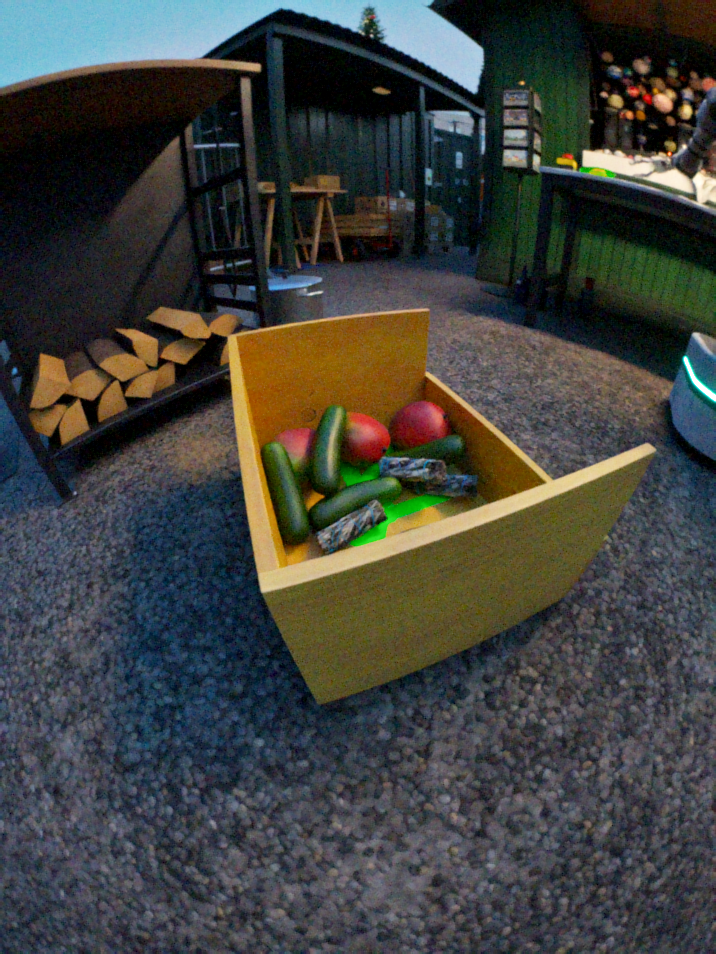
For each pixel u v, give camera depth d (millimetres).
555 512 219
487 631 349
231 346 437
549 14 631
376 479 514
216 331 758
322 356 541
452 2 792
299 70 2073
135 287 771
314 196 2639
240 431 271
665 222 995
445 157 4291
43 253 537
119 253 689
